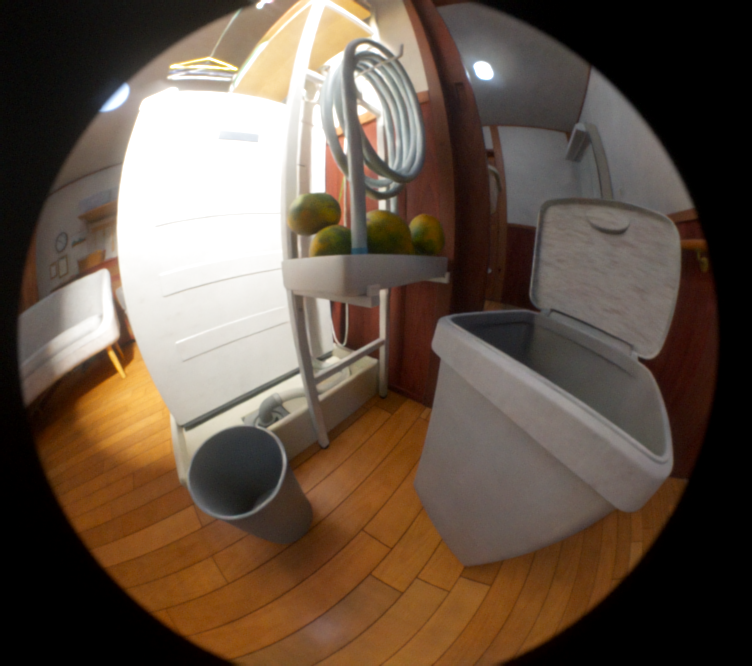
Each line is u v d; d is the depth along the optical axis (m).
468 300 0.478
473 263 0.436
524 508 0.096
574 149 0.548
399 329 0.595
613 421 0.109
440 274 0.387
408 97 0.215
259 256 0.435
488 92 0.615
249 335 0.472
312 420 0.434
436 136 0.300
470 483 0.173
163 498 0.202
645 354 0.075
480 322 0.244
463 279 0.468
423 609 0.098
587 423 0.059
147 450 0.304
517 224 1.577
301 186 0.453
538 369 0.258
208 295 0.358
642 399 0.062
